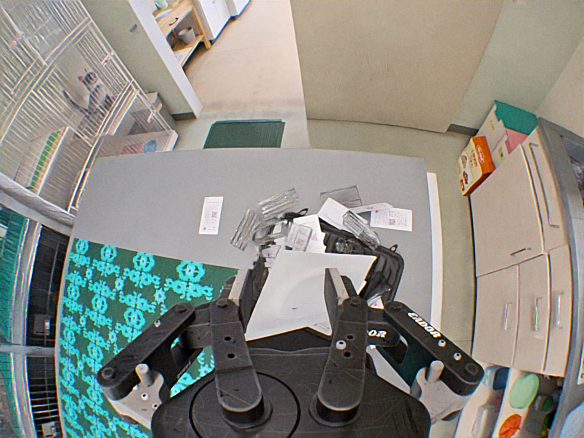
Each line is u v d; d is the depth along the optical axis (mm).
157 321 92
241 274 143
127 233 739
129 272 691
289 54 2091
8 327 486
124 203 783
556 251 566
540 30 575
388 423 51
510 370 693
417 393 69
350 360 71
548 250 628
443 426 977
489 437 796
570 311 433
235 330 86
